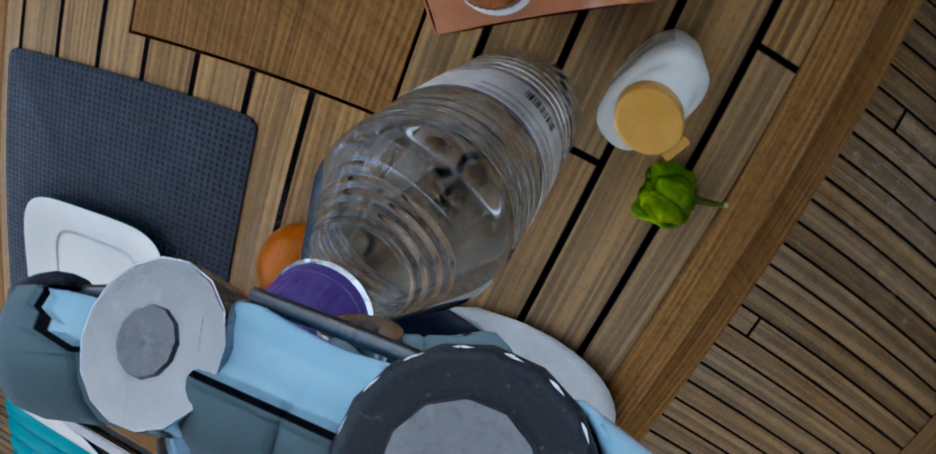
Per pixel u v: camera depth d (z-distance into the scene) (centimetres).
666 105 24.6
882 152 84.6
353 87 45.6
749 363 120.8
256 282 60.6
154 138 54.1
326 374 6.7
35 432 219.5
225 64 47.7
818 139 36.8
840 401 116.0
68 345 7.4
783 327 113.1
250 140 51.2
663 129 25.4
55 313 7.7
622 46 36.7
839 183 92.0
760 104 35.1
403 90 44.5
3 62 54.1
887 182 87.2
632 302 48.1
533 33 38.5
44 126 57.2
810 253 102.2
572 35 37.6
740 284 46.2
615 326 49.9
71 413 7.8
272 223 55.9
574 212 45.6
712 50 34.3
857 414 115.6
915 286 95.0
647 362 50.6
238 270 60.4
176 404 6.8
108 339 7.1
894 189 87.2
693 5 32.9
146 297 7.0
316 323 7.4
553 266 49.0
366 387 6.1
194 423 6.8
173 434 7.3
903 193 86.7
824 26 29.7
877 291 99.6
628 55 37.0
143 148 55.2
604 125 30.3
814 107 33.4
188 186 56.2
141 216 60.1
